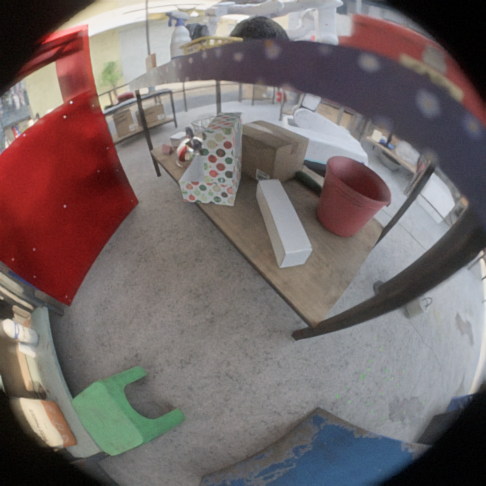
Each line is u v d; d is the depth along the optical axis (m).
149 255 0.804
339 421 0.265
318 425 0.310
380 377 0.449
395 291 0.169
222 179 0.566
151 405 0.411
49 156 0.335
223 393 0.478
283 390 0.483
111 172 0.719
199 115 2.176
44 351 0.301
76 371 0.406
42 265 0.417
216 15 0.318
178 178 0.772
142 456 0.222
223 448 0.322
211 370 0.530
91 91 0.361
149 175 1.206
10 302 0.289
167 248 0.831
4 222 0.190
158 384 0.473
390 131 0.083
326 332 0.376
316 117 0.816
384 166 1.555
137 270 0.754
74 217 0.572
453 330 0.446
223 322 0.643
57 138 0.335
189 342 0.589
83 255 0.673
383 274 0.755
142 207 0.998
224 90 4.176
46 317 0.405
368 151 1.757
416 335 0.525
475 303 0.470
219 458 0.285
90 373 0.427
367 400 0.395
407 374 0.411
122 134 1.525
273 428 0.383
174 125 1.931
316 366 0.531
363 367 0.497
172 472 0.193
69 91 0.331
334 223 0.557
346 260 0.536
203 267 0.779
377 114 0.084
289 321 0.646
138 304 0.660
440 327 0.501
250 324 0.641
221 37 0.203
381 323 0.604
